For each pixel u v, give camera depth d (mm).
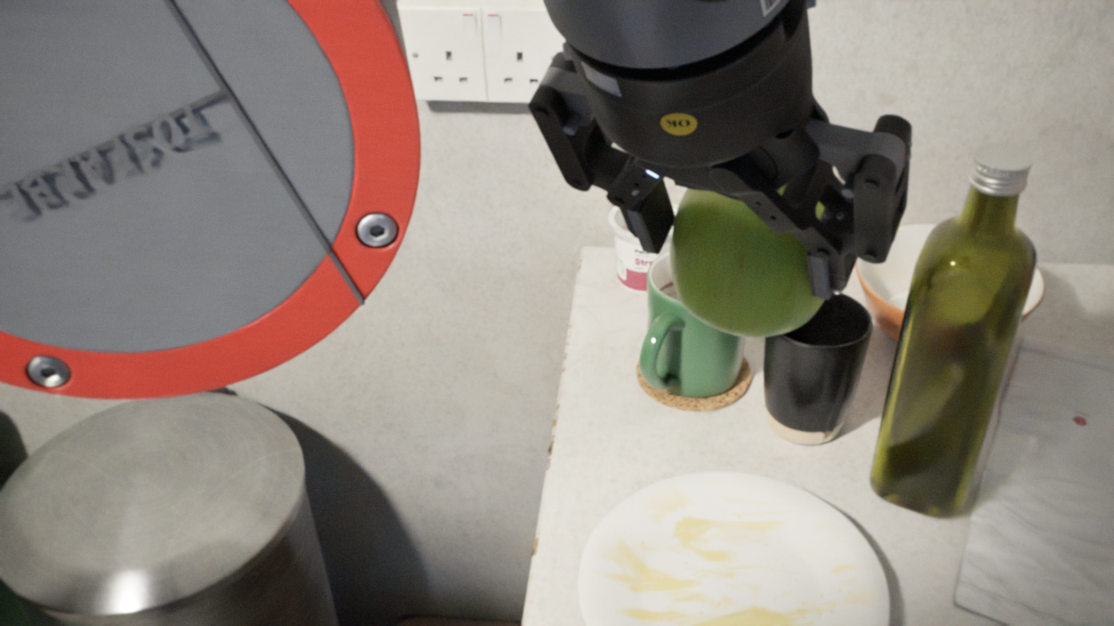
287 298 151
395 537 1381
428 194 1063
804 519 746
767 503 759
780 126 342
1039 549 738
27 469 1111
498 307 1139
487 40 921
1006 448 816
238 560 1020
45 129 130
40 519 1045
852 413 854
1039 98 941
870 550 718
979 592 710
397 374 1211
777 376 789
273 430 1153
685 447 828
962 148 977
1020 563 728
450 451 1277
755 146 343
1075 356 901
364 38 131
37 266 140
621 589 705
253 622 1071
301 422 1272
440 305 1145
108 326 148
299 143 137
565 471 810
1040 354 904
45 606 985
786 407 800
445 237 1092
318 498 1351
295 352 157
